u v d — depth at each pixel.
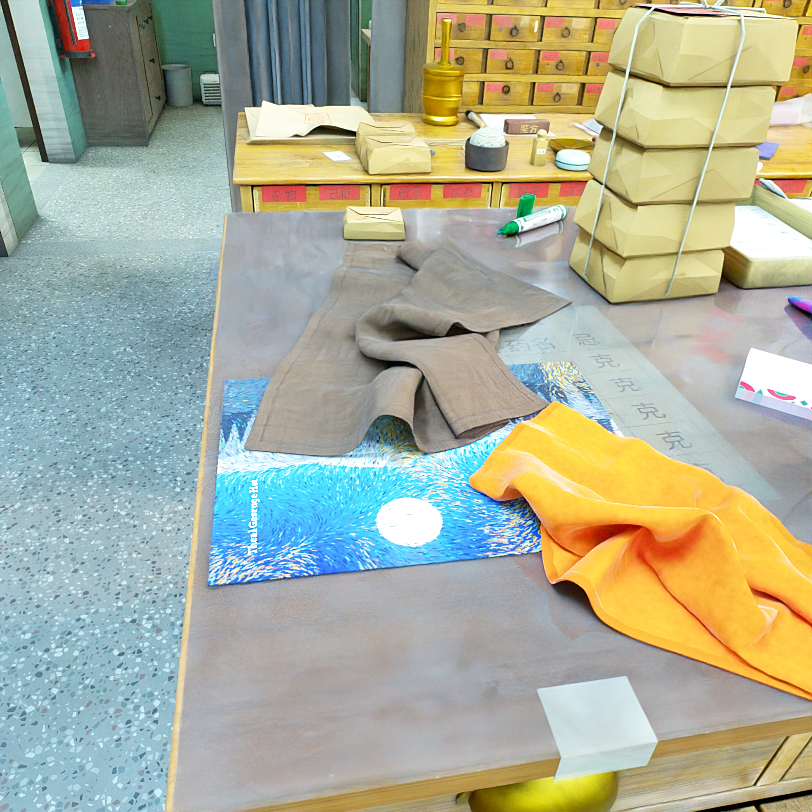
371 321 0.593
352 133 1.537
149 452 1.956
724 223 0.677
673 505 0.439
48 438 1.987
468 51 2.429
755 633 0.351
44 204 3.518
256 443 0.482
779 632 0.369
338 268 0.691
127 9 3.999
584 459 0.479
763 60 0.584
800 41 2.624
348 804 0.310
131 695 1.352
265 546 0.406
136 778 1.223
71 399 2.148
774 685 0.345
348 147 1.489
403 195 1.367
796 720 0.344
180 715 0.321
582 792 0.375
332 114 1.647
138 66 4.216
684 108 0.591
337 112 1.689
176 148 4.449
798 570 0.408
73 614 1.499
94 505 1.774
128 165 4.111
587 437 0.504
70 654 1.419
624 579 0.395
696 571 0.377
